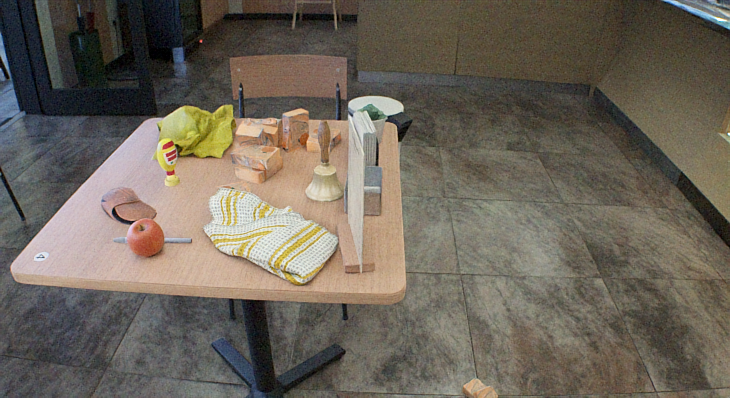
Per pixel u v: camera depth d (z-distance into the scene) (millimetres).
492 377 1597
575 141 3232
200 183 1073
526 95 3961
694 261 2153
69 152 2862
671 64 3018
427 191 2596
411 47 3870
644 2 3204
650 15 3187
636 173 2883
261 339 1313
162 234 848
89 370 1525
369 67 3962
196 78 4062
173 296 1856
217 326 1740
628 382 1573
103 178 1080
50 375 1488
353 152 810
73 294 1824
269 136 1171
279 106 3539
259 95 1787
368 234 936
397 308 1861
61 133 3100
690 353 1677
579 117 3614
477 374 1607
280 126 1216
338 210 1002
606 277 2046
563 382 1579
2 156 2806
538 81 4016
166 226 932
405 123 2305
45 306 1755
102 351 1599
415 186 2635
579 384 1571
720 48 2421
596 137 3312
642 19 3338
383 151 1234
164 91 3787
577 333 1769
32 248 851
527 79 3976
